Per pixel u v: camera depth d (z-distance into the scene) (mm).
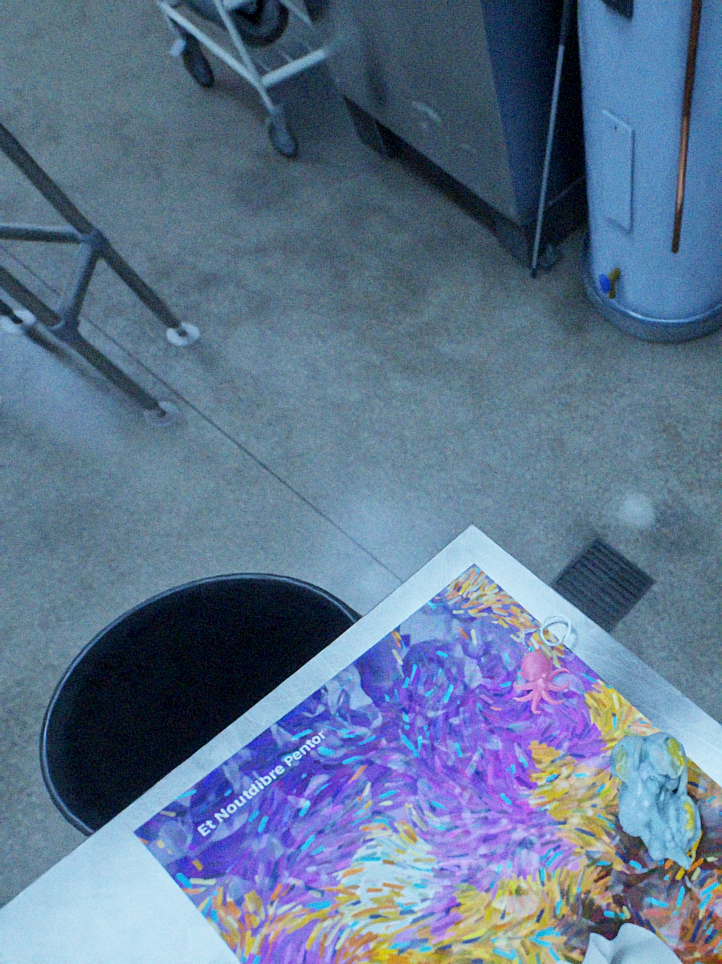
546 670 359
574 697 361
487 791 338
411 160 1892
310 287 1689
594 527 1456
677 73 1164
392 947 308
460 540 402
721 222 1439
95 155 1814
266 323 1634
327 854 323
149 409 1471
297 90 1969
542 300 1723
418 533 1426
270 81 1702
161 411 1495
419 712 354
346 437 1518
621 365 1652
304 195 1812
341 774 339
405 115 1656
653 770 310
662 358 1667
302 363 1594
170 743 751
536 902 317
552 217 1721
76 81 1921
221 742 344
